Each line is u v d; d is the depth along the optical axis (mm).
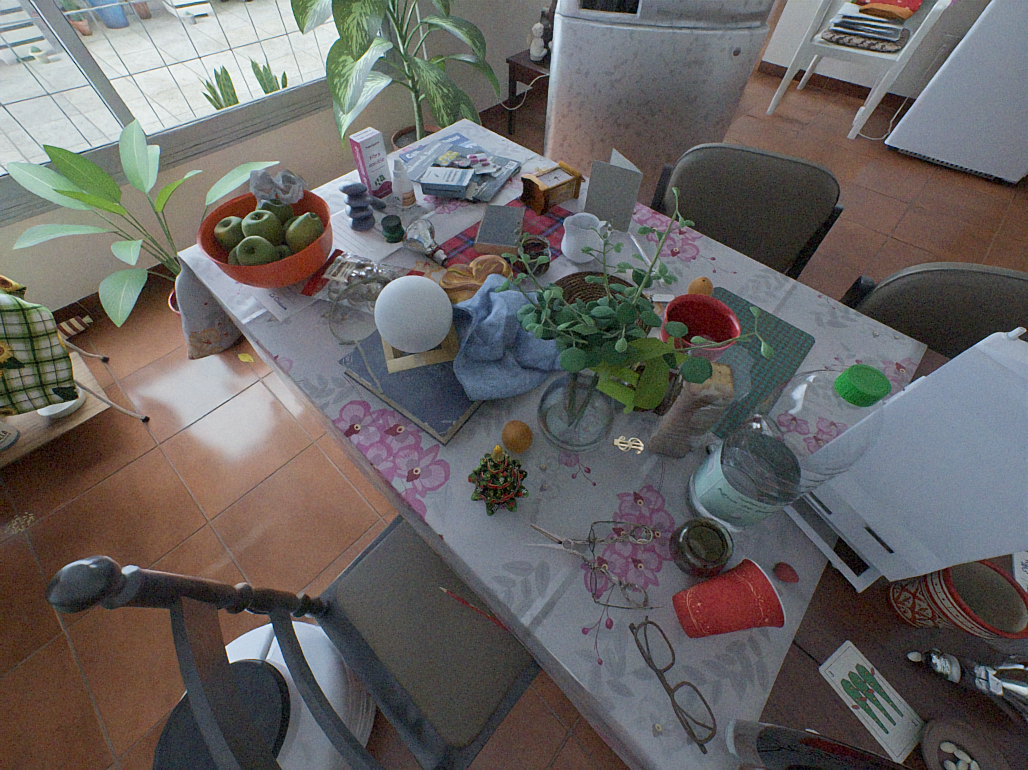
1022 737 500
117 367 1694
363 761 554
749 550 609
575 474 675
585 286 907
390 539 900
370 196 997
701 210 1230
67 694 1108
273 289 901
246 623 1194
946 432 431
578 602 569
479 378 708
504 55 2705
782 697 515
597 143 1827
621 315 438
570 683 558
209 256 792
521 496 611
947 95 2402
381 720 1075
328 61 1669
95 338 1776
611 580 580
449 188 1058
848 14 2577
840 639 550
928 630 558
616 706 506
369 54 1709
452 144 1233
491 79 1922
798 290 916
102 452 1485
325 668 865
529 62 2426
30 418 1438
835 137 2823
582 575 589
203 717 414
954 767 476
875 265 2094
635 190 934
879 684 524
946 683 527
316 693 603
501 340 724
